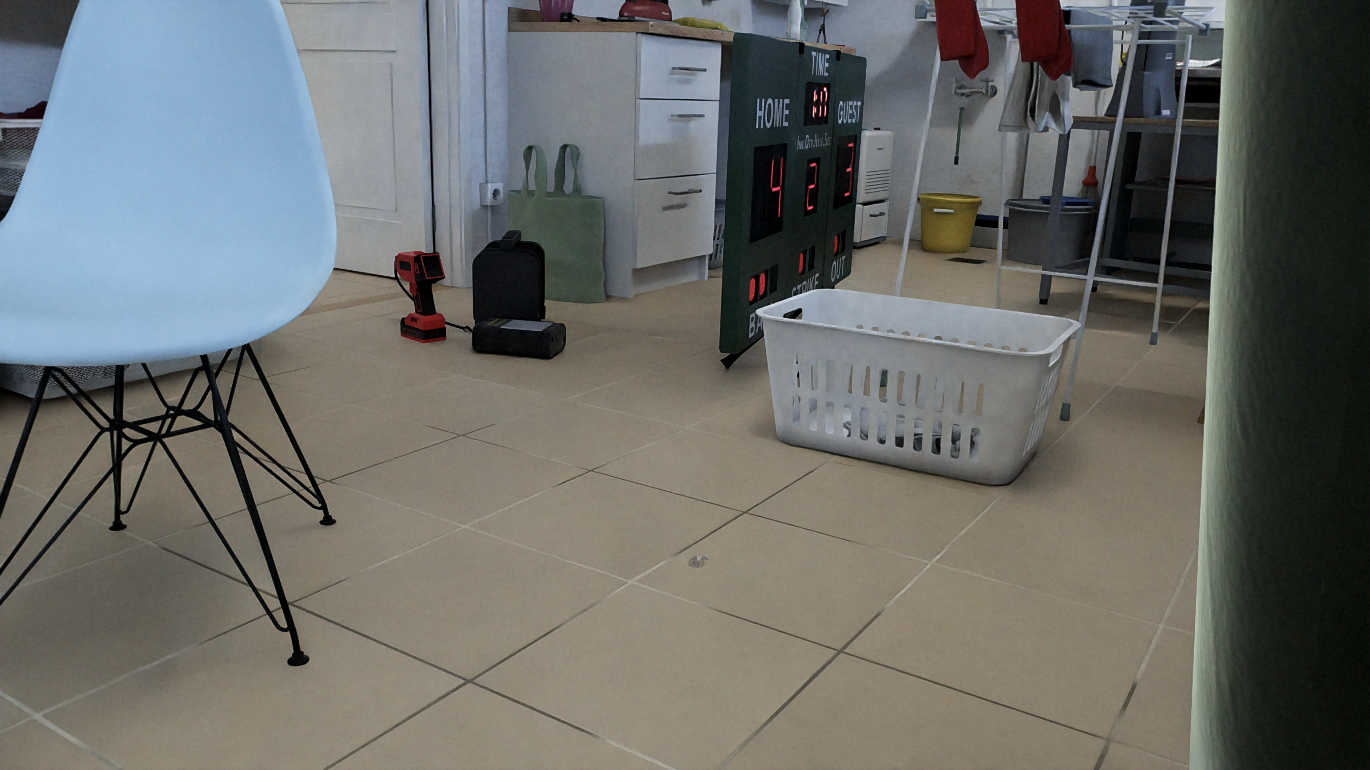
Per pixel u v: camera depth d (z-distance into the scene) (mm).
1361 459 267
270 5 1511
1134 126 3461
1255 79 306
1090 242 4918
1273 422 301
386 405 2340
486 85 3625
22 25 2393
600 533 1707
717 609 1471
